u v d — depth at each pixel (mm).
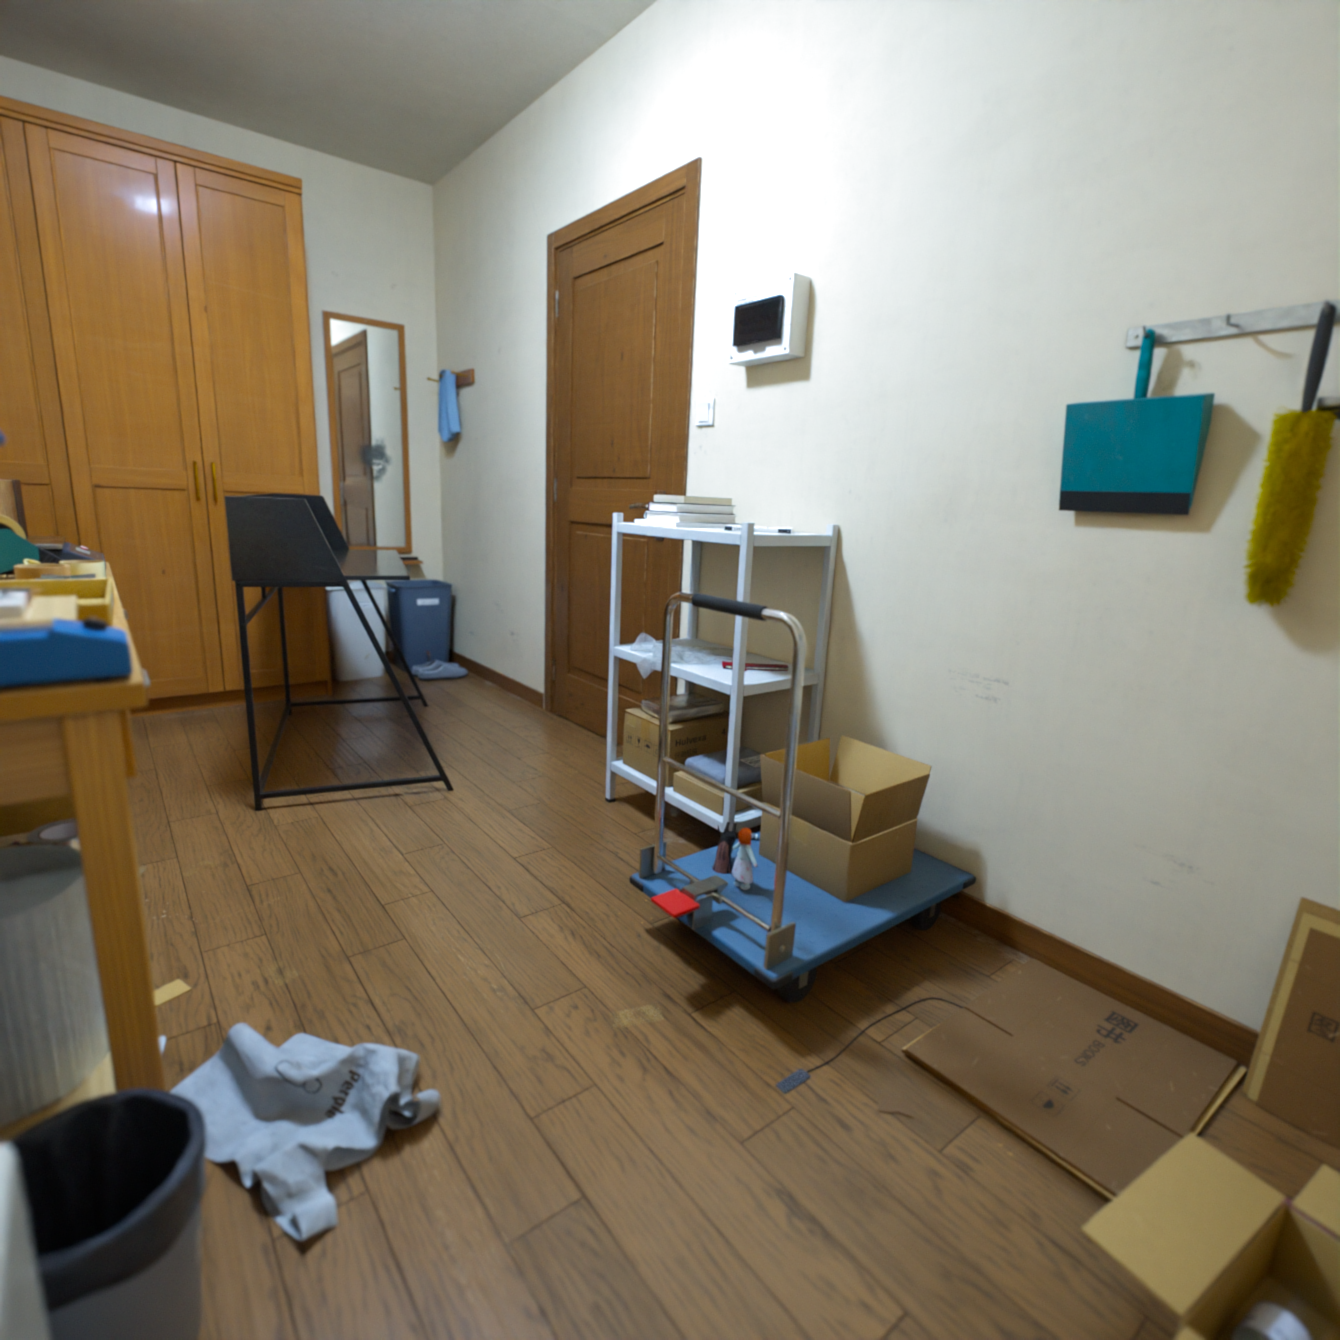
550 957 1663
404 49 2775
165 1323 821
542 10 2516
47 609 997
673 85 2421
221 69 2966
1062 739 1644
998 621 1733
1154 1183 1008
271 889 1889
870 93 1855
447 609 4203
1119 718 1546
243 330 3126
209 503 3169
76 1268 721
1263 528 1266
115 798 925
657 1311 947
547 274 3136
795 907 1646
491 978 1582
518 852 2144
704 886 1572
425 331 4137
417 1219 1052
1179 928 1497
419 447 4244
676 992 1564
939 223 1746
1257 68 1265
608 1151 1175
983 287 1679
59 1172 865
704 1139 1206
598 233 2841
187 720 3184
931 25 1712
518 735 3184
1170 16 1354
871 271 1905
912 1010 1541
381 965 1608
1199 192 1347
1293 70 1230
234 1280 961
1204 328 1355
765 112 2127
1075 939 1667
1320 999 1281
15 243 2651
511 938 1727
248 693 2249
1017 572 1685
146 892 1850
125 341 2897
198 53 2862
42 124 2628
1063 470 1545
